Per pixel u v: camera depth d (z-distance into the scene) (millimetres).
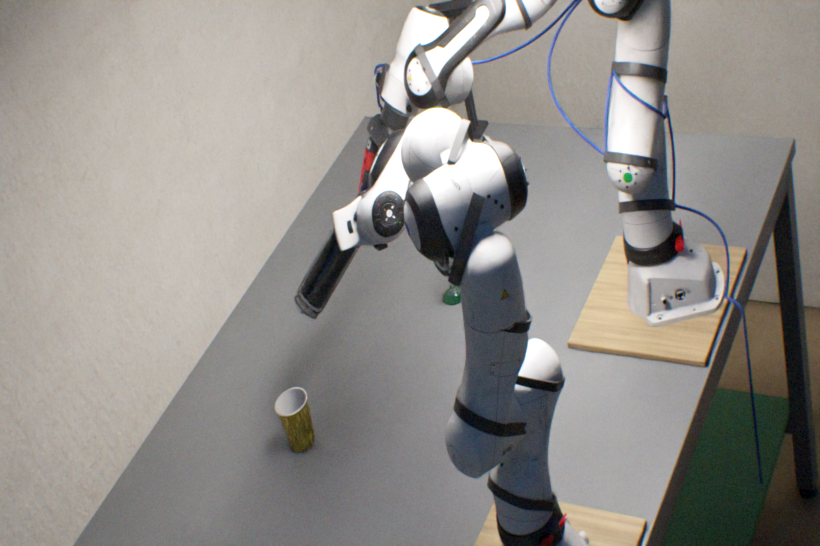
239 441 3193
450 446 2402
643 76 2804
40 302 3107
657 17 2748
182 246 3526
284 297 3540
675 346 2985
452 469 2934
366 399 3171
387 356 3258
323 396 3221
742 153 3423
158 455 3239
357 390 3202
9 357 3036
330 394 3219
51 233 3123
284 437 3158
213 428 3252
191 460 3193
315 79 4001
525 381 2418
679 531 3575
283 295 3547
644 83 2811
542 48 4417
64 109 3135
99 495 3314
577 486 2799
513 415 2399
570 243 3364
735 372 4297
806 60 3990
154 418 3472
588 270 3272
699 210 3313
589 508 2729
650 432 2847
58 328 3161
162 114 3428
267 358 3382
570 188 3523
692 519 3591
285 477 3063
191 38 3507
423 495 2904
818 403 4110
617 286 3179
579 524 2708
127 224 3342
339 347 3333
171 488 3144
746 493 3601
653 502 2713
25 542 3112
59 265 3151
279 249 3700
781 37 3994
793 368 3676
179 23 3463
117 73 3279
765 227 3229
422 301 3368
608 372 3008
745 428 3761
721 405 3846
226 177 3667
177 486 3143
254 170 3772
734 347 4375
